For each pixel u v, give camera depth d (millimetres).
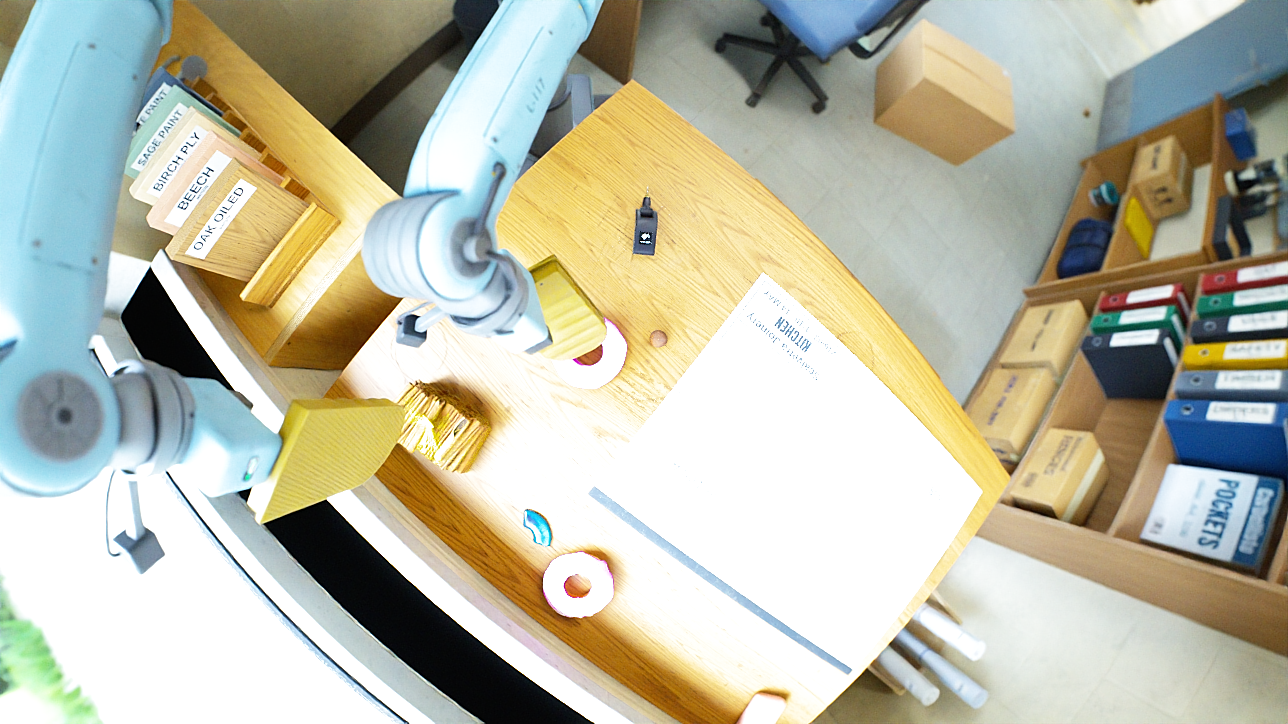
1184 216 998
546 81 272
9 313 88
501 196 265
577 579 583
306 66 1036
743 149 1492
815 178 1499
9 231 86
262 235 480
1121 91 1429
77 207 113
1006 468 1293
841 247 1498
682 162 593
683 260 592
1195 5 1724
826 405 591
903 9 830
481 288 270
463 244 239
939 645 1079
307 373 647
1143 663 520
